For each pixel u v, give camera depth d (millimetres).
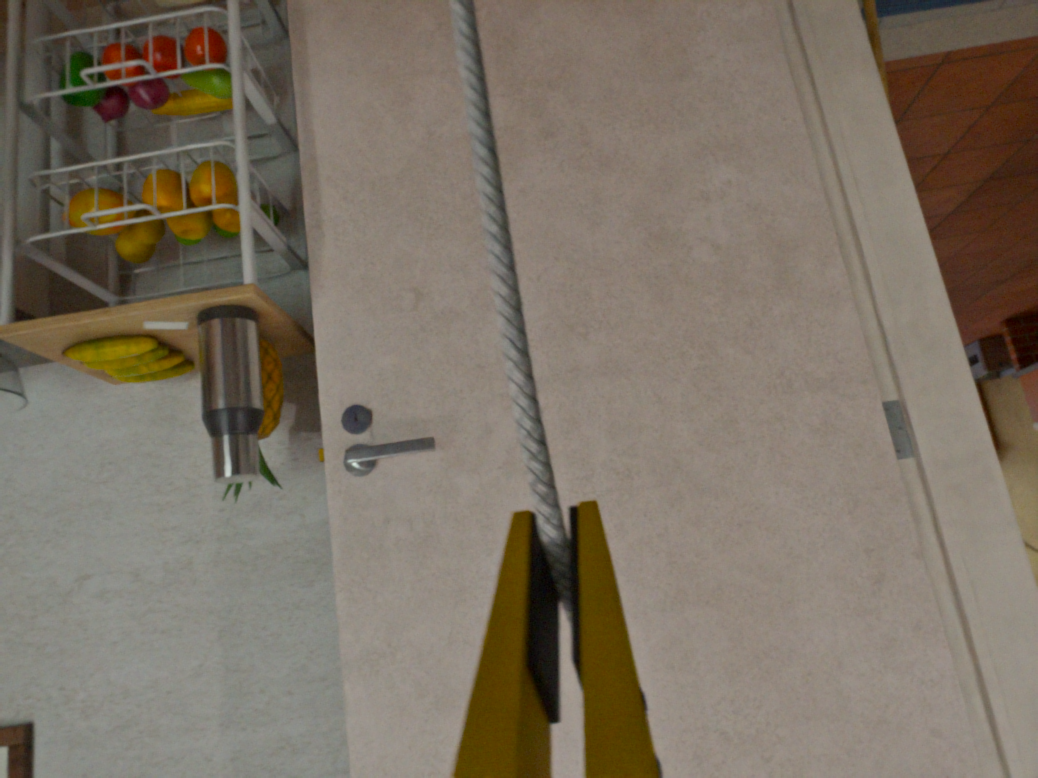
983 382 6684
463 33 146
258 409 1099
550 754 123
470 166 1285
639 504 1135
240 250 1454
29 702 1278
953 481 1162
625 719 104
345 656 1098
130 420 1386
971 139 2770
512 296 133
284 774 1222
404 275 1241
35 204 1392
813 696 1061
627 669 110
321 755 1225
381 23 1363
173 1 1505
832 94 1334
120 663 1283
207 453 1361
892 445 1143
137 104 1346
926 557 1138
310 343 1329
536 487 132
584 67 1325
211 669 1270
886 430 1149
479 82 143
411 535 1137
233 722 1247
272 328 1231
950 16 2064
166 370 1285
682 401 1172
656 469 1147
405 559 1128
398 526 1141
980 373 6087
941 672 1063
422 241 1255
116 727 1258
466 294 1229
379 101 1323
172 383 1398
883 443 1144
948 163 2934
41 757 1255
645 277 1224
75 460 1375
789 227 1236
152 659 1280
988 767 1065
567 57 1331
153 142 1482
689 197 1256
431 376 1197
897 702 1055
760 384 1174
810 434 1152
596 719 105
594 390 1181
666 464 1149
